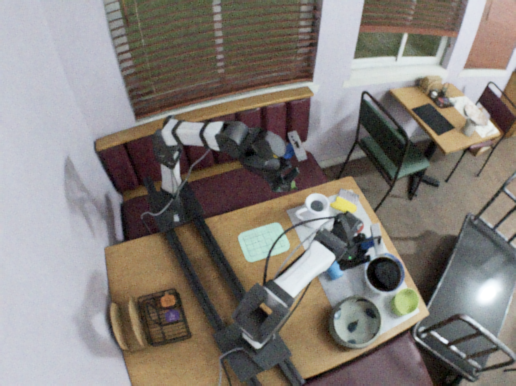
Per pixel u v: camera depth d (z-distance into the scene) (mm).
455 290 1477
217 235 1215
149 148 1517
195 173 1875
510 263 1536
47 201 751
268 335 566
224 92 1542
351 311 1007
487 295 1427
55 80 950
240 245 1190
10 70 572
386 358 1156
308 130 1982
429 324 1374
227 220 1255
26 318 455
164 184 1076
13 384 300
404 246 1984
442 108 1746
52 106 903
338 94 1798
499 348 896
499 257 1574
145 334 968
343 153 2337
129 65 1292
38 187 707
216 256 1118
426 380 1056
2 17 478
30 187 656
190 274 1081
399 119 2226
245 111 1573
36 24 735
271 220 1256
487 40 1761
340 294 1066
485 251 1611
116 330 882
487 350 991
